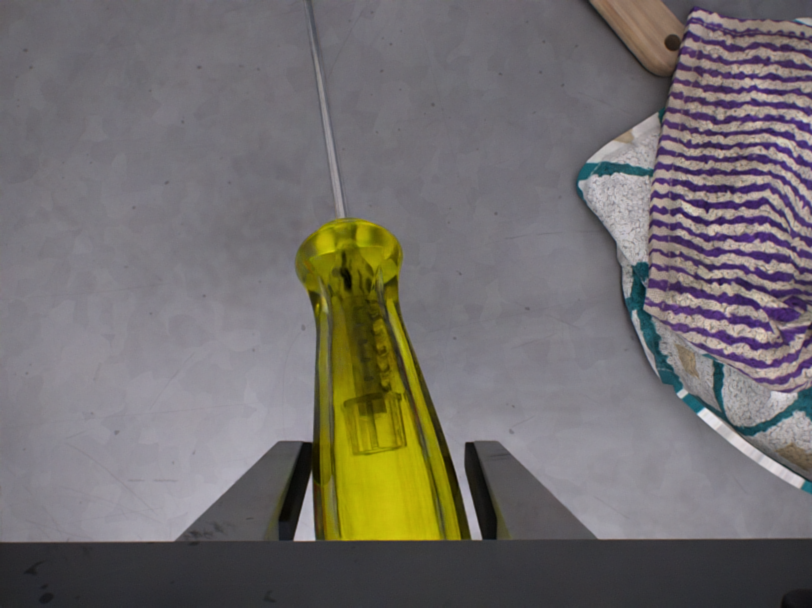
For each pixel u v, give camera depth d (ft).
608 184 0.911
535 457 0.930
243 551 0.211
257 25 1.054
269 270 0.991
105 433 0.967
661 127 0.943
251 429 0.956
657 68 0.979
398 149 1.010
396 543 0.217
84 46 1.064
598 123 1.000
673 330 0.841
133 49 1.058
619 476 0.920
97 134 1.039
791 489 0.906
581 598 0.190
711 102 0.938
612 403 0.936
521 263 0.973
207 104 1.037
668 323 0.837
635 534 0.907
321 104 0.639
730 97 0.934
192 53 1.052
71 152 1.037
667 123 0.933
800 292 0.820
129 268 1.003
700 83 0.947
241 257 0.997
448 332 0.963
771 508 0.904
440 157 1.004
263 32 1.051
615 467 0.922
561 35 1.024
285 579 0.197
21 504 0.957
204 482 0.948
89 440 0.966
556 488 0.922
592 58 1.016
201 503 0.944
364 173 1.007
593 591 0.193
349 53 1.038
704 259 0.850
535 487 0.378
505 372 0.950
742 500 0.907
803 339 0.791
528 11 1.033
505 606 0.186
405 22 1.041
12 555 0.208
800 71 0.918
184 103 1.040
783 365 0.789
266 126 1.027
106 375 0.980
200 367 0.974
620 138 0.953
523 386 0.946
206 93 1.040
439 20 1.039
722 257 0.850
